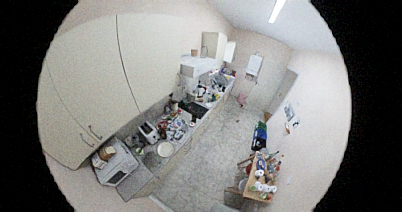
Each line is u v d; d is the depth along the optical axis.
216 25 1.317
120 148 0.602
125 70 0.378
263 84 2.446
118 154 0.553
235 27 1.986
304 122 0.652
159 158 0.835
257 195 0.558
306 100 0.697
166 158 0.847
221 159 1.655
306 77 0.711
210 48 1.249
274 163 0.861
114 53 0.272
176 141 1.021
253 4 0.440
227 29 1.799
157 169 0.737
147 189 0.742
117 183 0.462
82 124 0.220
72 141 0.145
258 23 1.004
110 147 0.546
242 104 3.187
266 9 0.400
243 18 1.076
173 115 1.296
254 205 0.606
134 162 0.641
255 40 1.891
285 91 2.076
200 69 0.809
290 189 0.293
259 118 2.660
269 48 1.745
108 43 0.214
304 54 0.665
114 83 0.352
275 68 1.873
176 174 1.372
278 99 2.413
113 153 0.520
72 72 0.108
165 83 0.713
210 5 0.835
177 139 1.043
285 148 0.902
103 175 0.348
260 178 0.738
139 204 0.490
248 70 2.456
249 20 1.058
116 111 0.426
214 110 1.863
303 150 0.470
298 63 0.977
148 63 0.487
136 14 0.223
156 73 0.584
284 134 1.118
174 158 1.051
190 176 1.366
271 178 0.689
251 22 1.121
